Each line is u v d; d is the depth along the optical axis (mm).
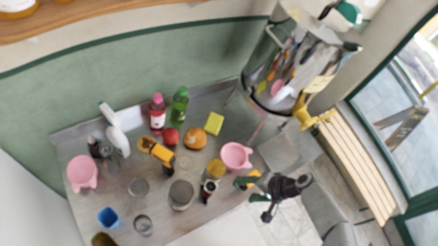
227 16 761
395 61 4011
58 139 796
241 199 938
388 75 3641
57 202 1061
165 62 811
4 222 469
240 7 750
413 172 2567
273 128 1166
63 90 637
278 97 800
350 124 1862
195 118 1065
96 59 623
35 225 657
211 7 688
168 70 860
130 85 814
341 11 988
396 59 4001
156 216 813
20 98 534
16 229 511
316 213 399
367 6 1152
